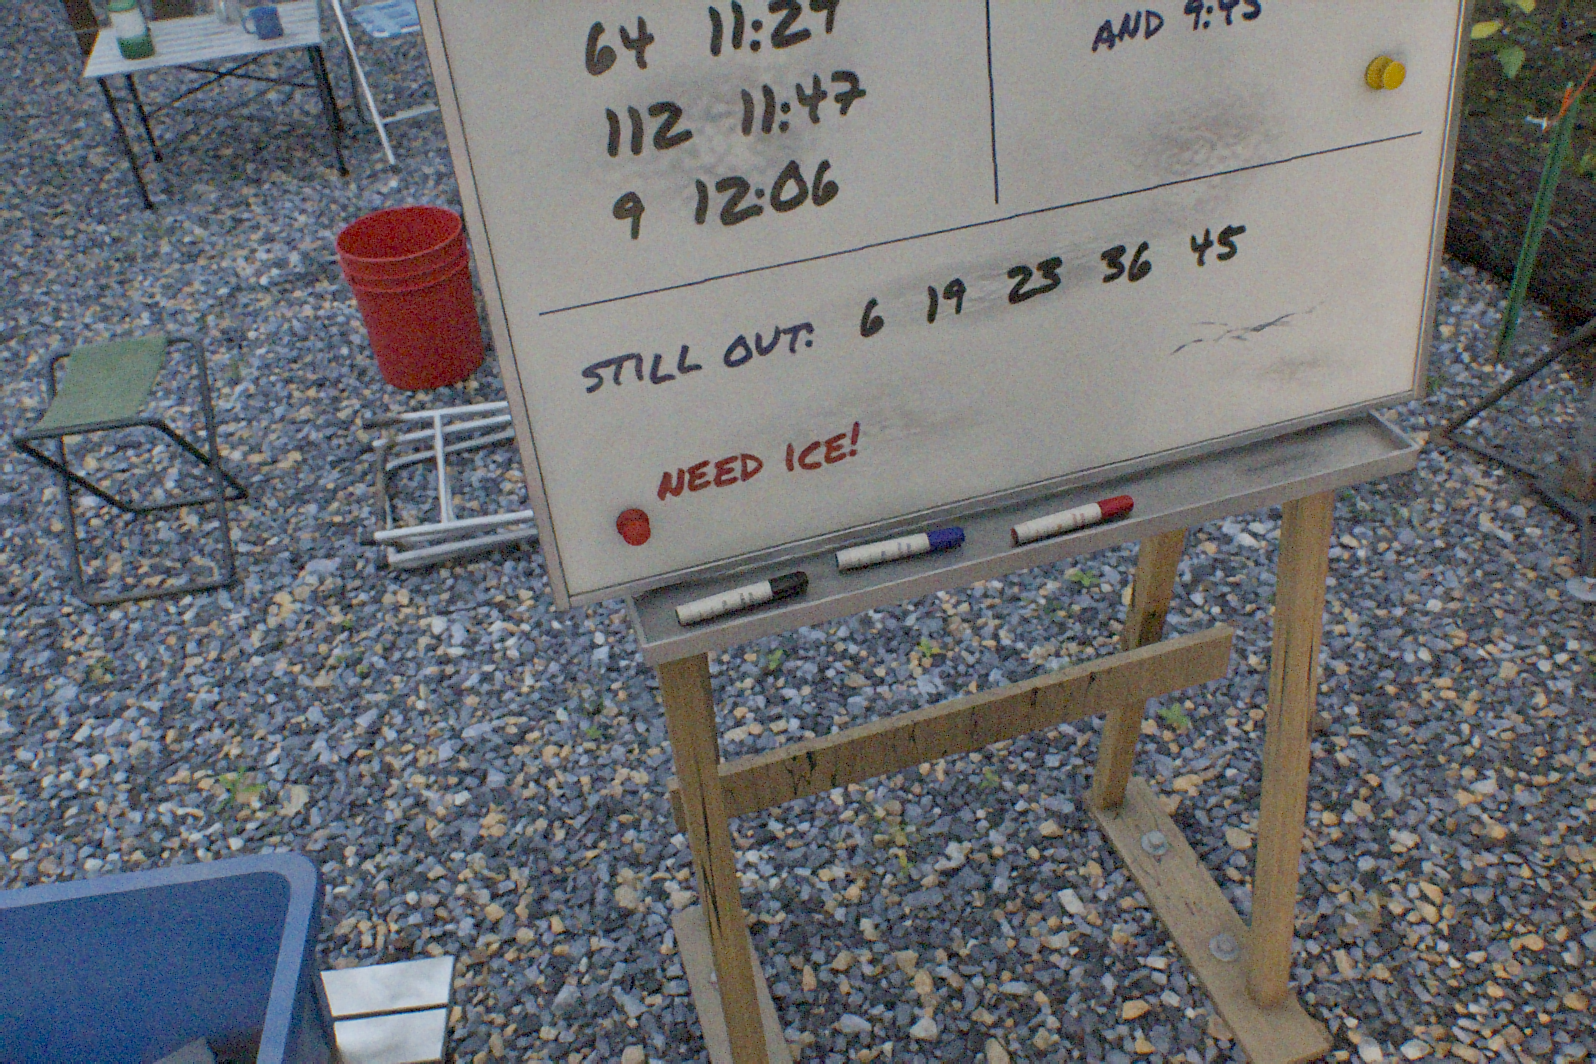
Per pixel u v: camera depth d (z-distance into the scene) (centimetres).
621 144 107.7
